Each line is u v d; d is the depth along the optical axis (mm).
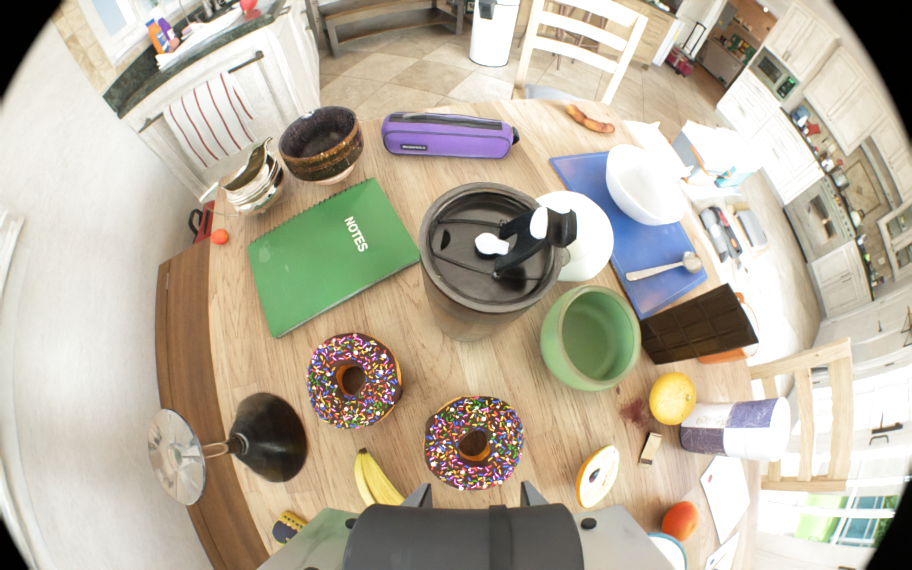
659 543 196
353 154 330
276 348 310
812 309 1297
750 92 1317
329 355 267
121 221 456
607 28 1527
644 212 311
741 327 171
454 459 245
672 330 262
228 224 356
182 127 544
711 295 191
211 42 378
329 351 267
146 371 509
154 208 624
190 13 474
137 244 538
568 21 591
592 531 71
